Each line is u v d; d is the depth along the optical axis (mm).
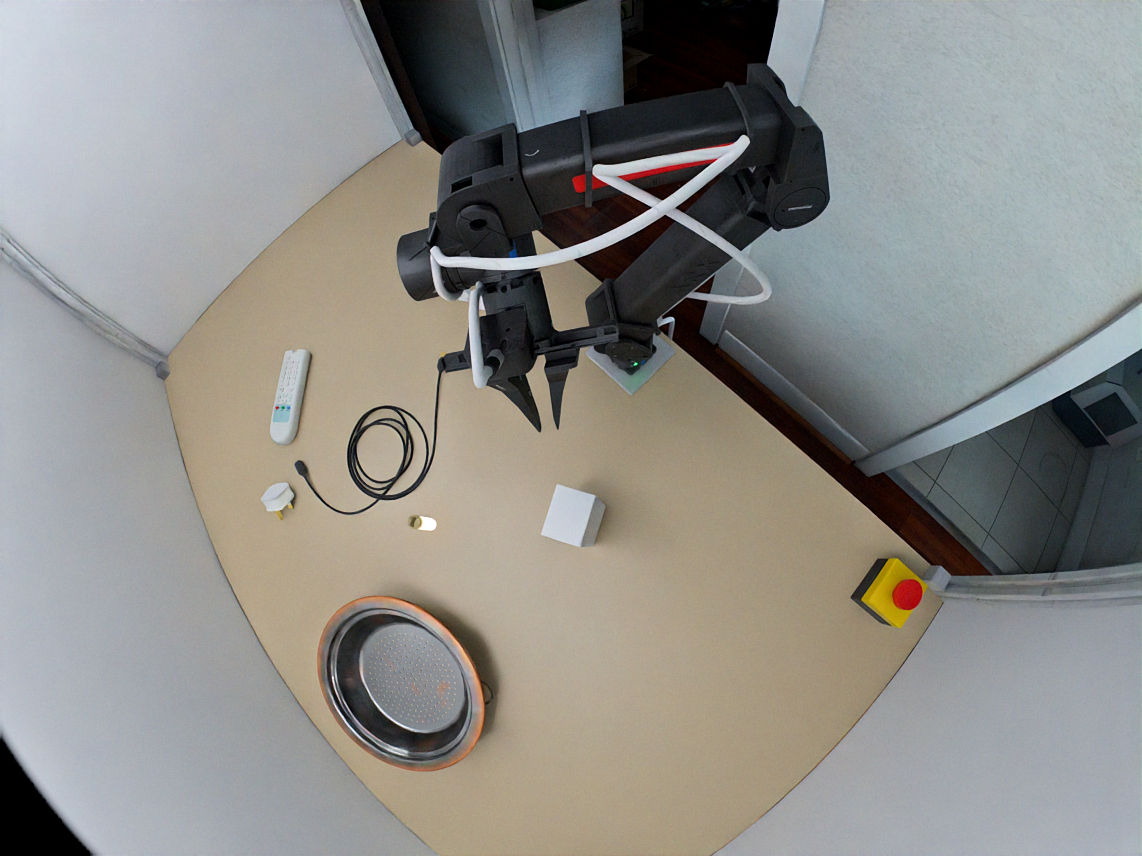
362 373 632
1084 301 435
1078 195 362
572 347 396
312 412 605
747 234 386
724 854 314
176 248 567
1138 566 173
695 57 2314
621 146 272
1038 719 179
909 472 1295
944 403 840
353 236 754
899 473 1296
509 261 270
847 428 1235
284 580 490
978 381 721
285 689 406
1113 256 356
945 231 592
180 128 445
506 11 1016
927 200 583
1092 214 357
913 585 418
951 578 458
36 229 248
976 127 435
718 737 415
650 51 2347
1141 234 299
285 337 664
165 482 474
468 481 564
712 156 262
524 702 439
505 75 1201
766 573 507
